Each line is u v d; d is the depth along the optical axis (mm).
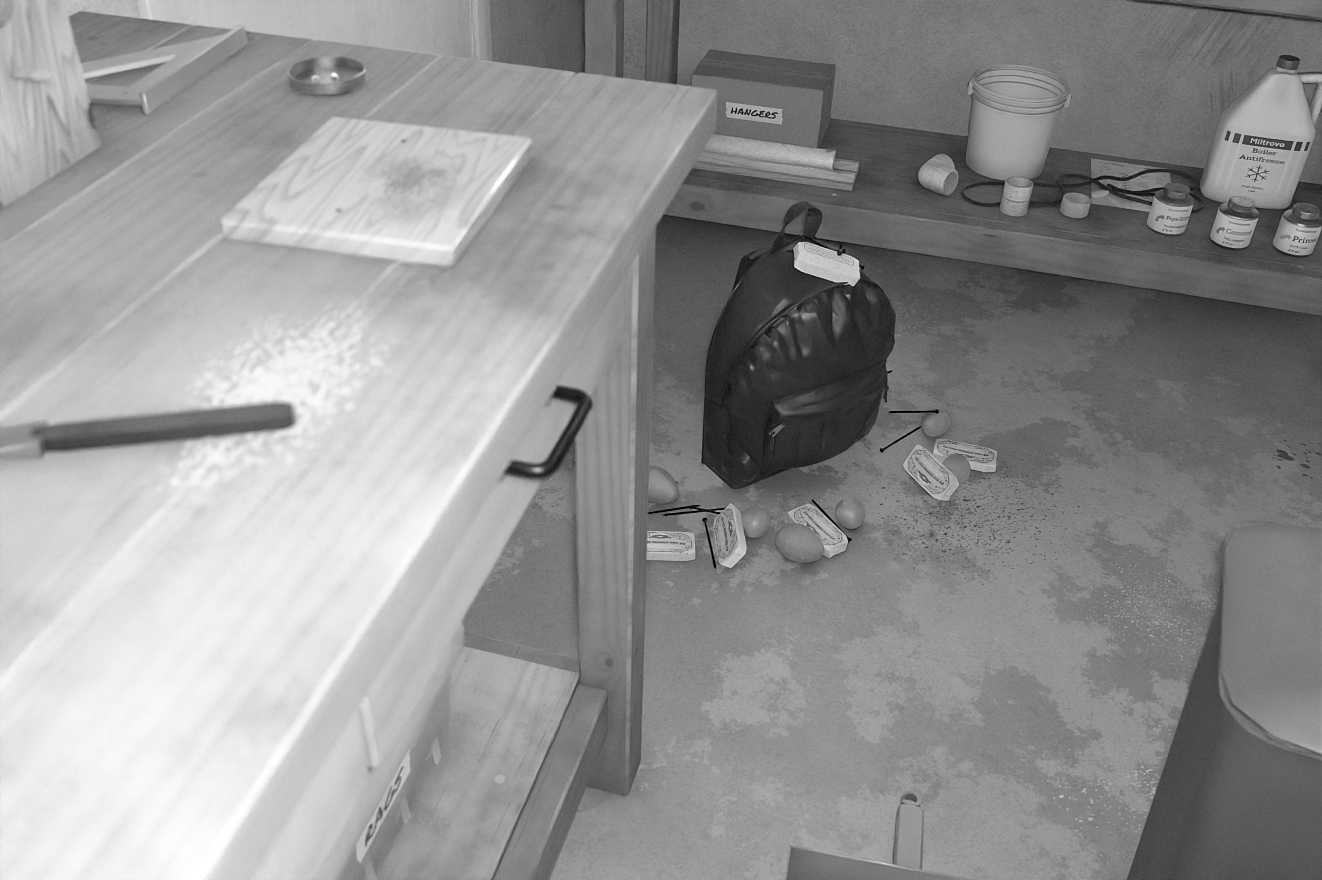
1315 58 2562
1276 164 2462
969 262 2721
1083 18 2646
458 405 698
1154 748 1641
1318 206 2541
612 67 2415
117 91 1035
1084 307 2575
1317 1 2011
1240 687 993
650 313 1178
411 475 646
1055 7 2649
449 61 1138
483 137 961
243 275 811
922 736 1649
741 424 1985
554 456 854
